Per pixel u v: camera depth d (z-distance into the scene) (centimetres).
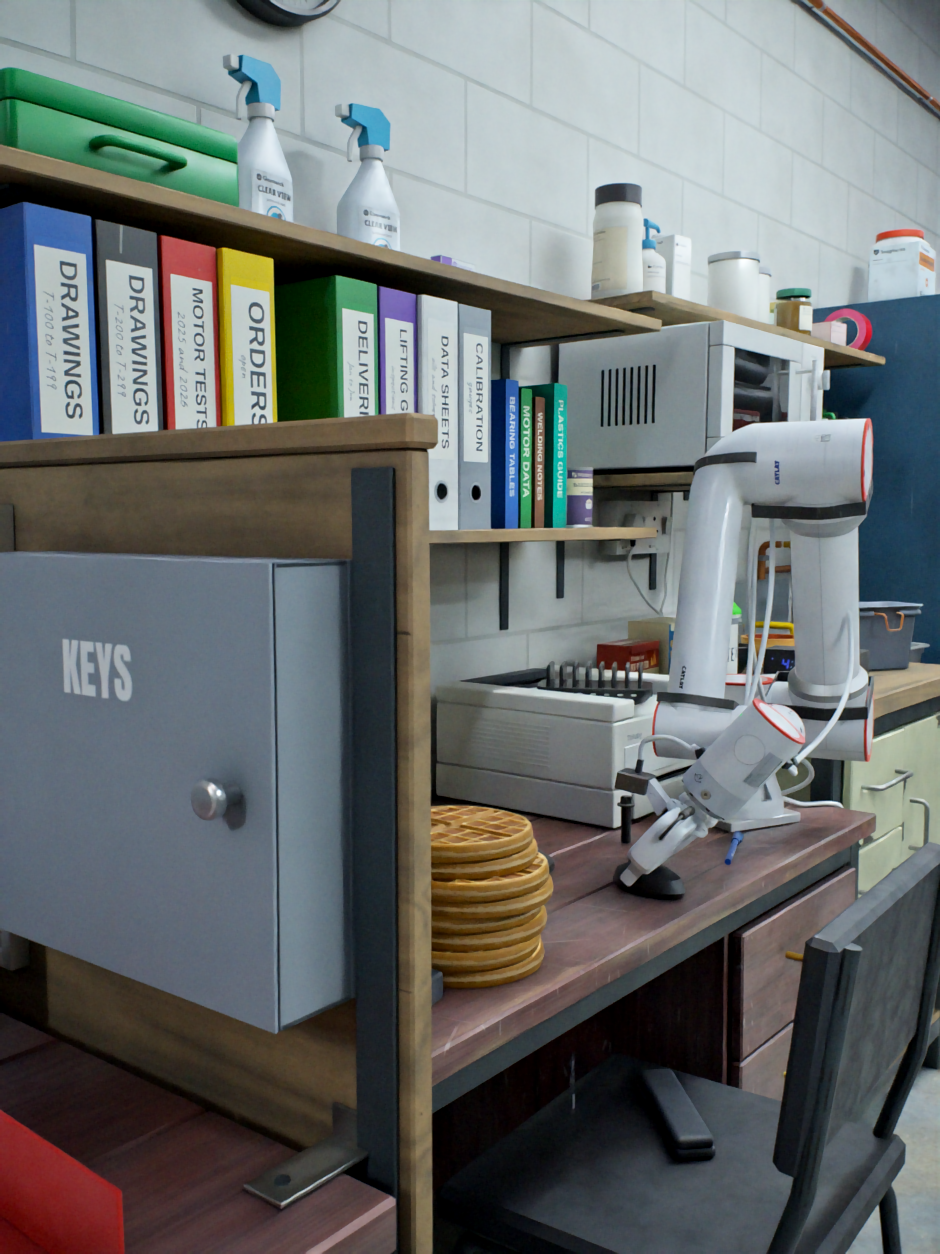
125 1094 75.2
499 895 120.7
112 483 78.6
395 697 64.1
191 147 134.4
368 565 64.3
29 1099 74.6
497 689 197.1
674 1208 127.8
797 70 317.5
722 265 257.1
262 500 69.7
